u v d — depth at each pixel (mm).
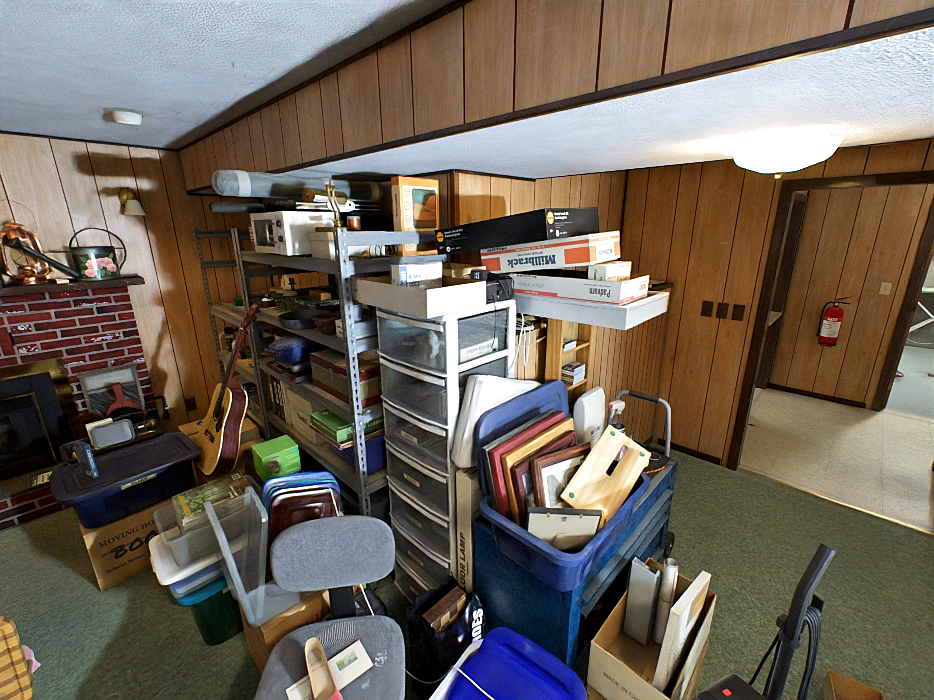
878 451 3402
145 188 3076
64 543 2483
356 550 1413
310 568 1400
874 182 2323
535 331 1944
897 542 2440
